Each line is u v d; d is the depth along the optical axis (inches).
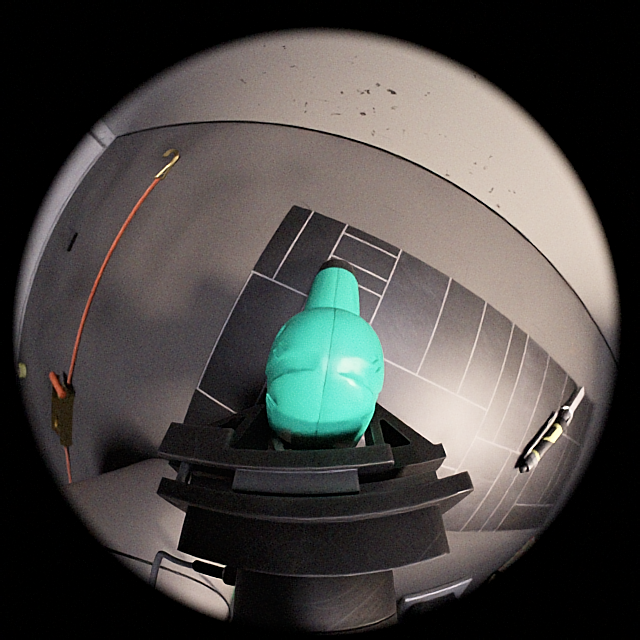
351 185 10.64
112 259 10.75
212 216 10.67
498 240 10.14
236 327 9.88
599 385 8.49
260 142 11.32
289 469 2.44
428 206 10.42
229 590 4.21
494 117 4.55
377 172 10.74
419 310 9.75
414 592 7.39
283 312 9.89
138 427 9.47
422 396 9.32
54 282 11.07
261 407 4.61
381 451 2.53
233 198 10.76
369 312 9.80
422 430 9.13
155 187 11.29
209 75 6.70
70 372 9.60
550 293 9.67
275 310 9.91
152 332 10.04
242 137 11.49
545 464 8.23
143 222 10.93
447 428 9.08
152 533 3.86
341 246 10.17
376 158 10.89
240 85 7.84
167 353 9.89
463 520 8.25
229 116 11.11
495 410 9.04
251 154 11.19
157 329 10.04
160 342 9.96
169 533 4.42
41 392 9.87
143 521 4.06
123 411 9.58
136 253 10.66
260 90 8.26
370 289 9.91
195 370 9.76
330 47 4.39
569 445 8.16
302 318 3.23
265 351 9.73
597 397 8.37
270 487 2.29
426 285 9.87
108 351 10.02
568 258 7.96
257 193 10.74
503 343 9.43
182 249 10.50
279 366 3.17
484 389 9.21
